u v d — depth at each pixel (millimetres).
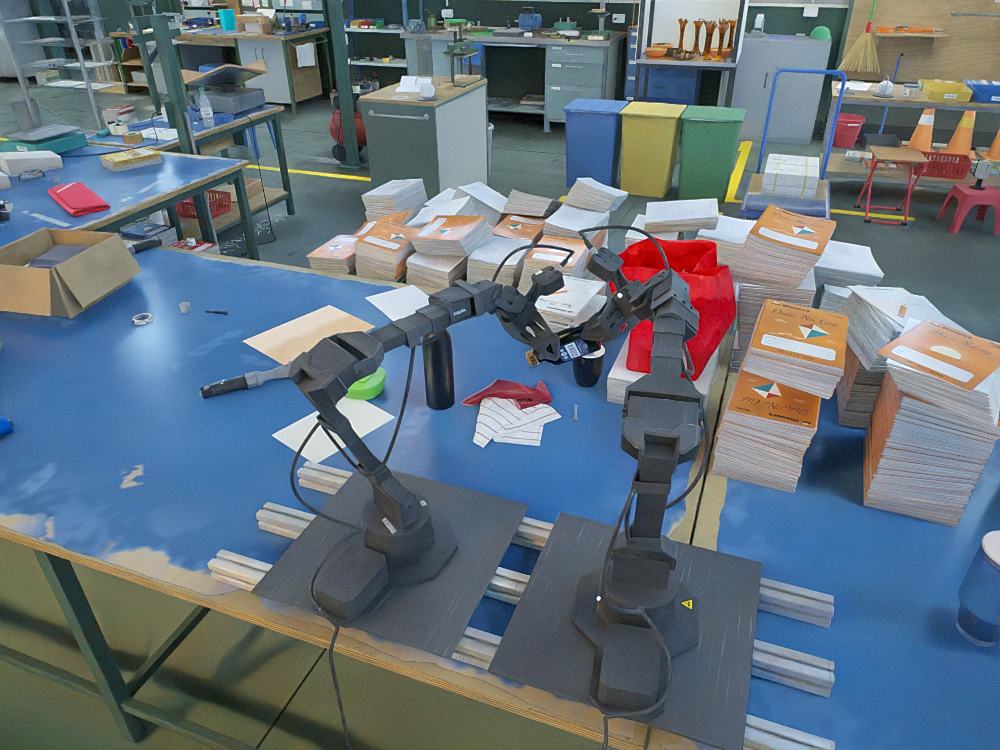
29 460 1645
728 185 5479
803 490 1533
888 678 1149
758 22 6684
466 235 2542
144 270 2565
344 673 2035
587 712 1104
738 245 2370
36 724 1913
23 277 2183
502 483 1562
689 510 1486
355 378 1055
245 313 2269
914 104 5012
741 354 1908
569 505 1500
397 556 1273
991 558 1115
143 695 1983
